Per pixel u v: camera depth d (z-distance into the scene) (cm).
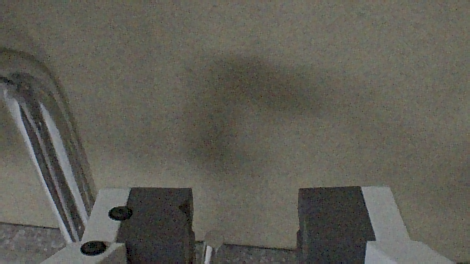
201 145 39.5
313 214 9.7
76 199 28.7
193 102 36.1
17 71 19.4
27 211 48.9
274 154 39.6
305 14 29.9
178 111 36.9
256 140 38.5
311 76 33.4
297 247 11.0
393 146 37.8
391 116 35.5
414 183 40.9
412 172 39.9
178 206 9.9
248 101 35.6
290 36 31.2
